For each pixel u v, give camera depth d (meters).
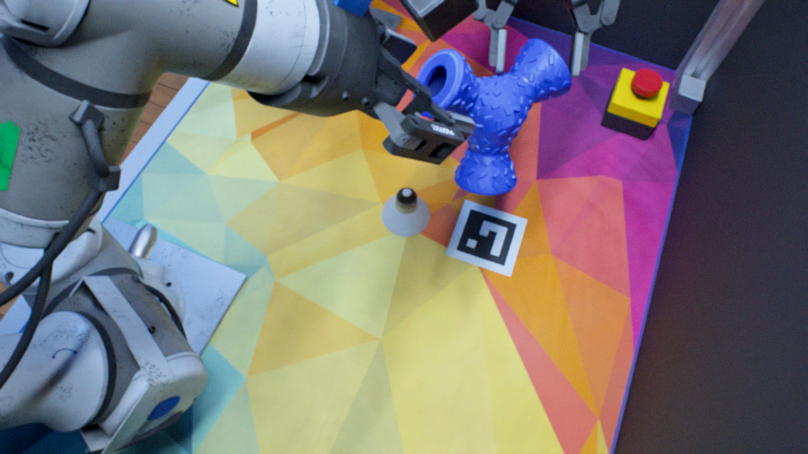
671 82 0.881
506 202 0.771
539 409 0.649
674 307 0.618
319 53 0.303
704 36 0.781
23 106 0.237
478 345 0.680
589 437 0.637
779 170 0.488
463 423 0.639
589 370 0.671
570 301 0.710
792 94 0.520
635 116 0.795
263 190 0.766
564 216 0.765
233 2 0.257
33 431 0.616
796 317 0.377
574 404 0.653
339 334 0.680
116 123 0.257
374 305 0.698
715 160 0.669
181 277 0.696
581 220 0.763
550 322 0.697
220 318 0.675
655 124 0.792
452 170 0.792
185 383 0.477
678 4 0.800
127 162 0.781
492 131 0.511
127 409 0.442
